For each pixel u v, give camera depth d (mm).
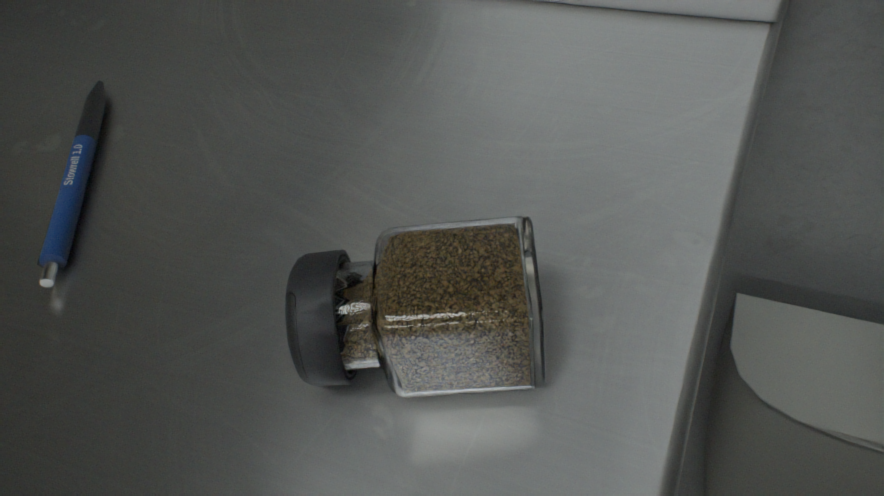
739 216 550
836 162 492
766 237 555
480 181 363
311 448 282
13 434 300
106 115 427
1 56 473
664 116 379
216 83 437
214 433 290
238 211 367
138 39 473
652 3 430
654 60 408
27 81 454
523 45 430
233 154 395
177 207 373
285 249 348
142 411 300
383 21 461
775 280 582
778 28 417
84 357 320
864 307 570
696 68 400
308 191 371
